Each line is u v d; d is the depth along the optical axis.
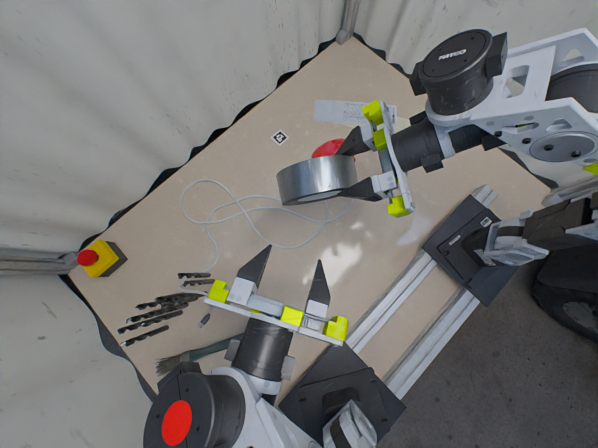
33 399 0.386
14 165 0.404
